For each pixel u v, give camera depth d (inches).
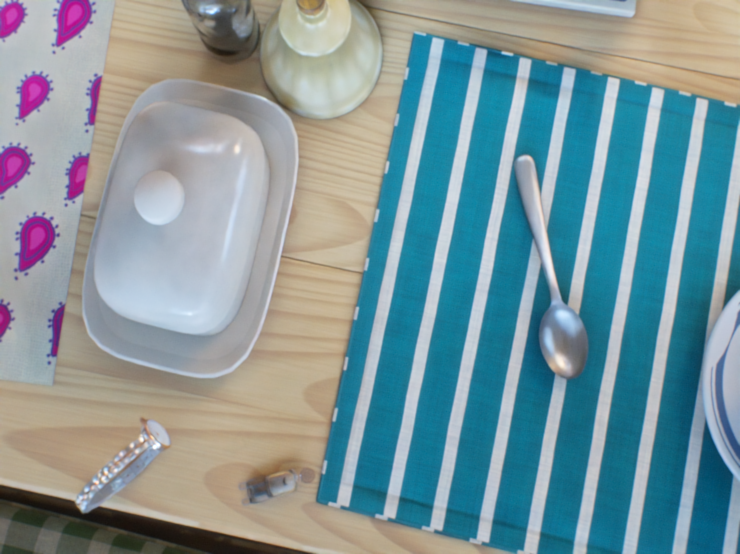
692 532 18.19
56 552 28.68
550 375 18.67
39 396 18.81
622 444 18.46
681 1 19.91
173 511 18.45
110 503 18.49
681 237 19.06
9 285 19.12
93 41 19.87
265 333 18.95
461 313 18.87
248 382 18.81
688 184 19.22
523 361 18.72
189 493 18.50
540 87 19.56
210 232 16.72
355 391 18.65
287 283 19.10
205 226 16.68
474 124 19.45
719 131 19.39
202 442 18.64
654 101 19.48
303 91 19.05
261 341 18.93
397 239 19.11
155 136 16.97
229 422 18.70
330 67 18.31
